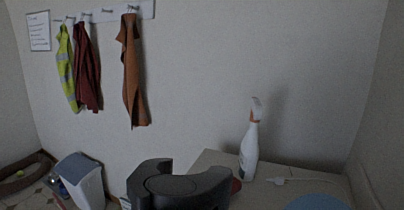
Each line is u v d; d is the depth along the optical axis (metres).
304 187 0.637
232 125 0.915
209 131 0.967
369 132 0.597
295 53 0.727
